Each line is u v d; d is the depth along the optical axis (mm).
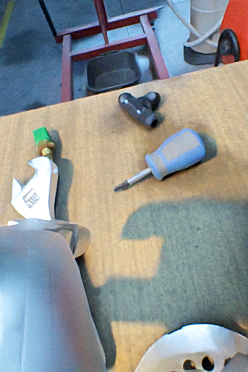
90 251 226
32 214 241
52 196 247
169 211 232
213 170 247
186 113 294
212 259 203
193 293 193
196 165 253
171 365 166
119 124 305
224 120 278
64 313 53
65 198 262
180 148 230
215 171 246
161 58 1542
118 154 280
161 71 1474
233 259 200
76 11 2454
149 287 201
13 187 267
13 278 55
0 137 333
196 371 76
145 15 1862
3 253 64
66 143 304
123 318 193
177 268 205
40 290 55
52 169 262
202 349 167
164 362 167
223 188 235
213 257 204
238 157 249
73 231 158
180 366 165
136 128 296
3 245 69
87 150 292
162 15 2110
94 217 244
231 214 220
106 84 1742
